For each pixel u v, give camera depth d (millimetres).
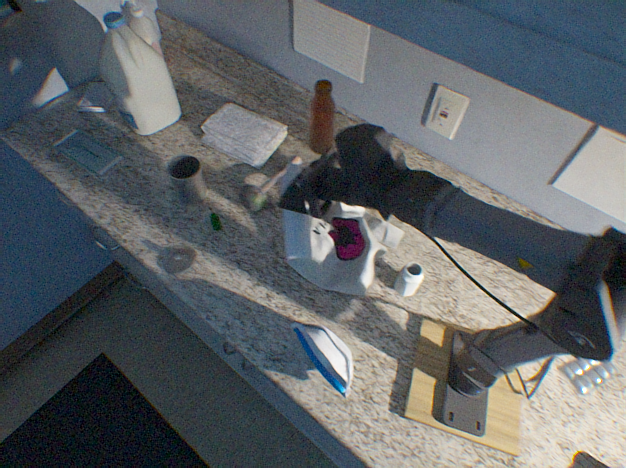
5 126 1176
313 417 752
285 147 1129
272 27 1052
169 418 1582
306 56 1041
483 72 425
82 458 1496
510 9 377
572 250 413
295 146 1131
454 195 505
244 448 1527
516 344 548
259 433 1556
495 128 824
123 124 1175
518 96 750
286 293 884
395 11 445
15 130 1158
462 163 938
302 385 779
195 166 1000
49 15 1108
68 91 1263
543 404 763
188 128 1168
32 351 1722
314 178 629
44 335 1755
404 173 578
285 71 1133
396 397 768
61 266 1628
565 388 779
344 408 756
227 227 979
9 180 1272
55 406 1594
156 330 1777
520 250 439
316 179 633
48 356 1711
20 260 1464
